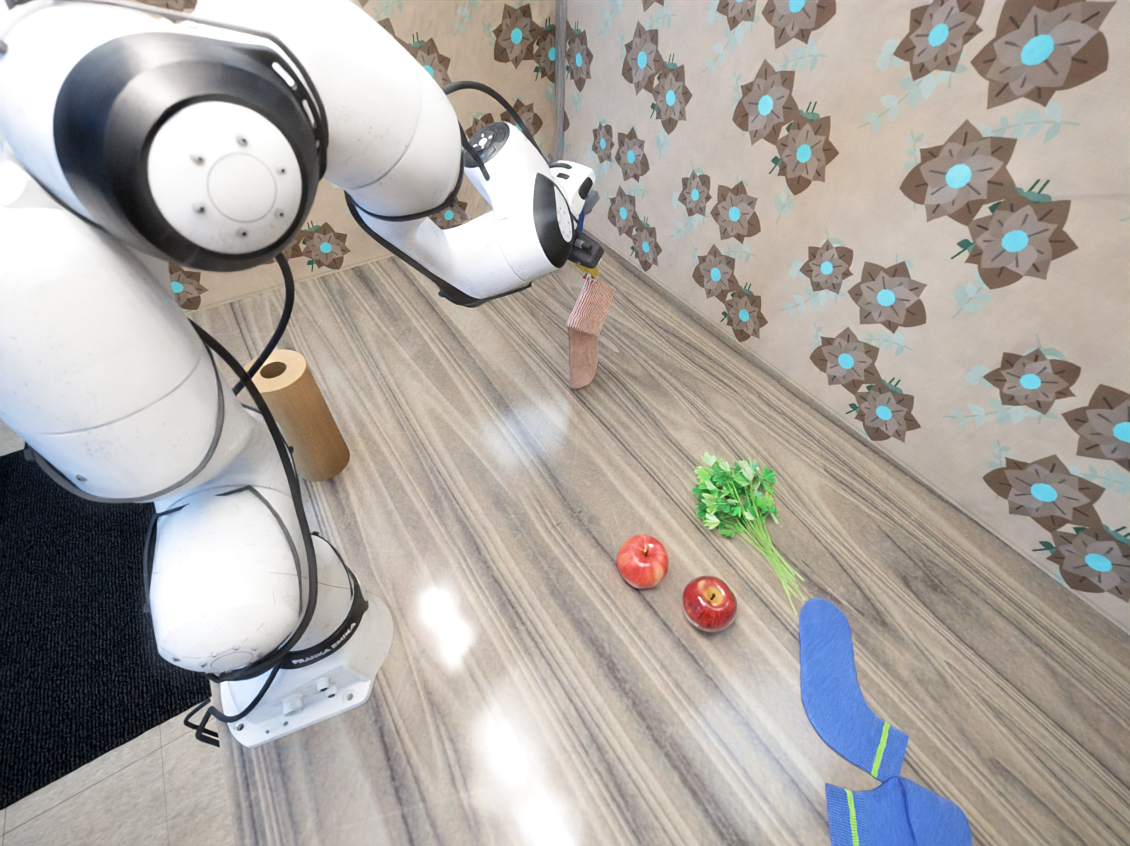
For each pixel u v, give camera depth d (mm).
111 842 1081
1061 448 708
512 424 982
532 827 572
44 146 217
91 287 256
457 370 1084
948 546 818
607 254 1415
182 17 243
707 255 1134
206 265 247
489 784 598
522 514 847
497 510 851
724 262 1100
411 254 525
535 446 946
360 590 627
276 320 1192
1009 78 606
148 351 287
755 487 849
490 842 563
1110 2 520
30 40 217
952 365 787
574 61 1259
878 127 745
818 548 812
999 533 826
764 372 1094
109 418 286
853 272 863
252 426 402
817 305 947
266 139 234
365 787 595
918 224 750
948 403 814
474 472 904
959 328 758
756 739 633
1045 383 694
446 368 1088
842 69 755
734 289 1106
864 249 832
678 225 1175
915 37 667
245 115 225
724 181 1016
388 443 946
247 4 268
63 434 282
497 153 553
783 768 613
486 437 959
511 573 776
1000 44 601
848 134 784
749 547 812
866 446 957
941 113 675
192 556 380
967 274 722
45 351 251
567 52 1268
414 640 708
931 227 737
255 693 593
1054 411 698
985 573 787
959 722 649
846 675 677
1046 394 698
